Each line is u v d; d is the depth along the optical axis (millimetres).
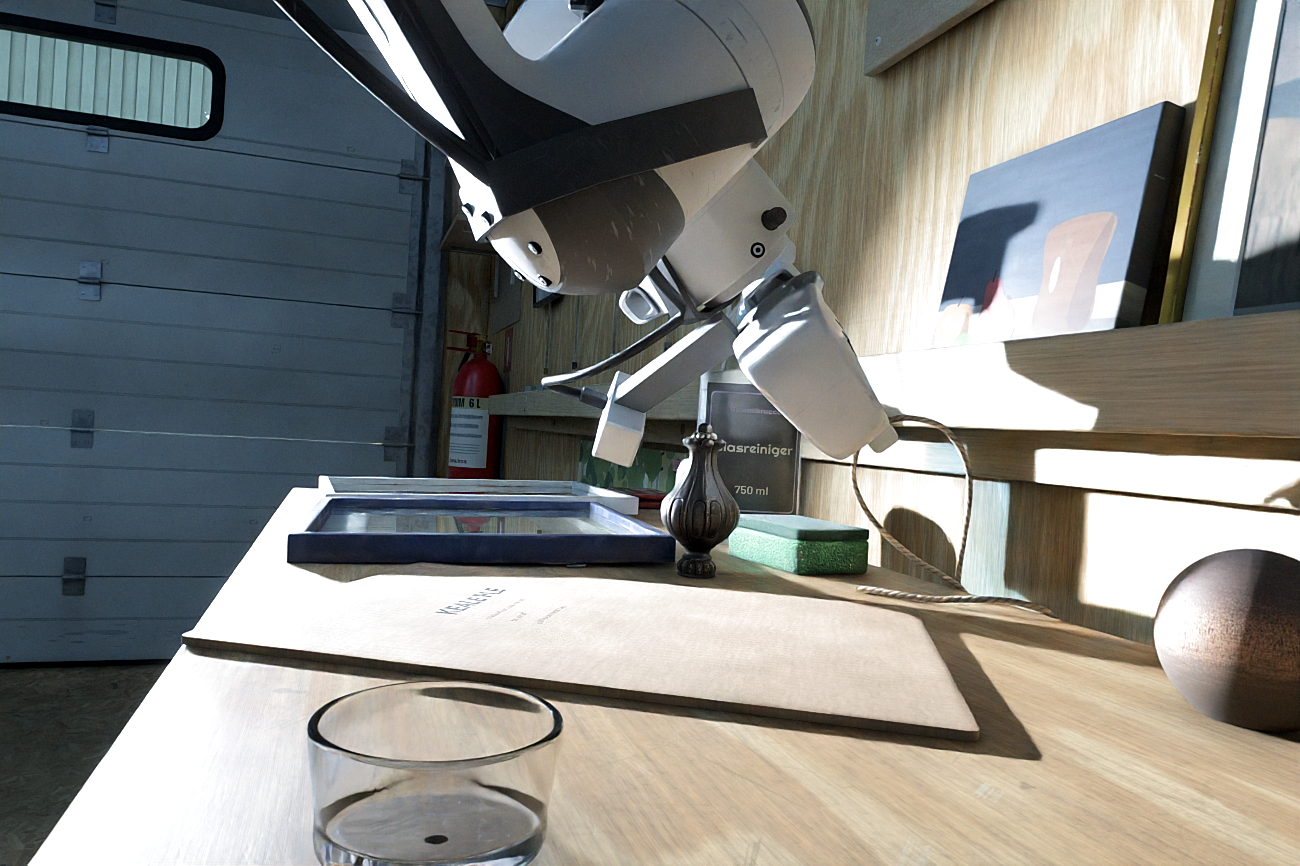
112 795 210
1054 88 653
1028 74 679
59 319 2853
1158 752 285
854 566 625
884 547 825
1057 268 591
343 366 3131
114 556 2921
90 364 2885
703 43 363
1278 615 301
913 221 810
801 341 445
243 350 3027
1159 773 266
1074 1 639
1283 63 467
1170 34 561
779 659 361
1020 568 659
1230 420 419
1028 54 680
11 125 2798
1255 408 408
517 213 355
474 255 3314
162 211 2937
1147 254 540
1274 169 460
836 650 383
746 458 743
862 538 627
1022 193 644
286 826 200
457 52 339
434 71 332
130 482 2931
